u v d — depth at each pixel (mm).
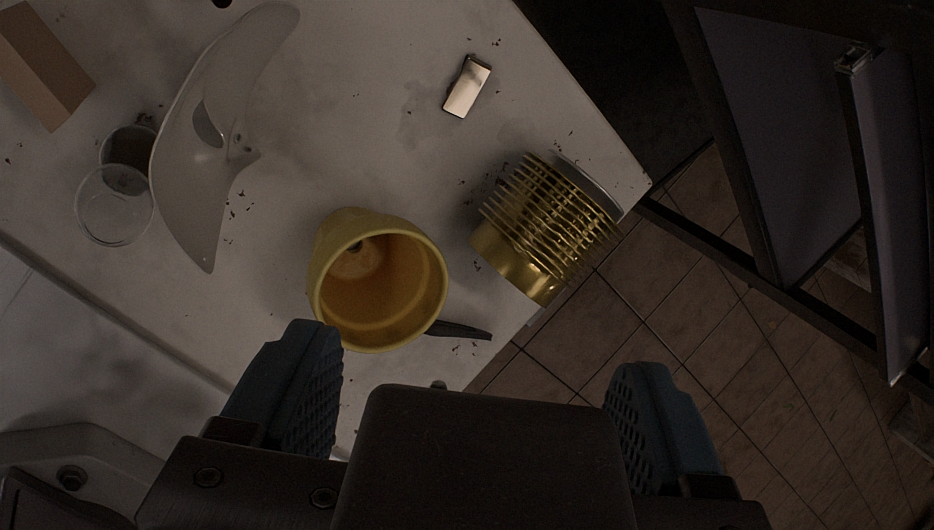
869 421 3153
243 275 526
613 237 558
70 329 469
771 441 2718
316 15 462
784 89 928
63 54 384
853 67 551
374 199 547
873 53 553
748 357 2344
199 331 530
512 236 525
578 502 67
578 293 1841
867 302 2592
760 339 2329
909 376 879
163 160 378
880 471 3593
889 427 3309
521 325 674
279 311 554
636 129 1437
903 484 3962
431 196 569
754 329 2284
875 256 713
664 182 1527
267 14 409
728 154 959
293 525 85
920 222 723
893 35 517
